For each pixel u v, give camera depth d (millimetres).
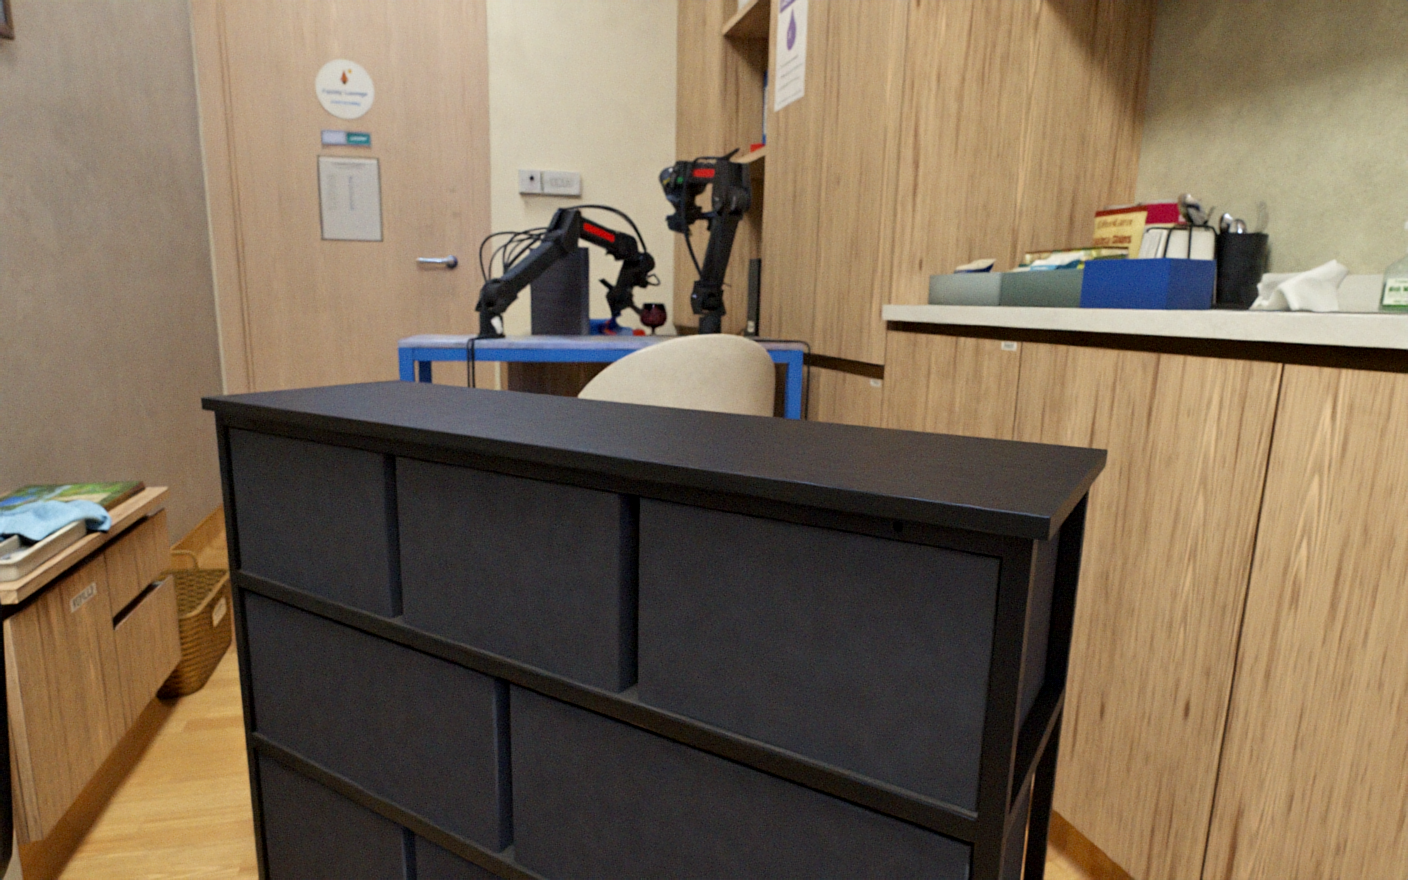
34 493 1592
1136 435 1137
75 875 1302
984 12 1693
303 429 970
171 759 1629
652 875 789
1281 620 943
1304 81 1480
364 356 3389
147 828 1419
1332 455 882
